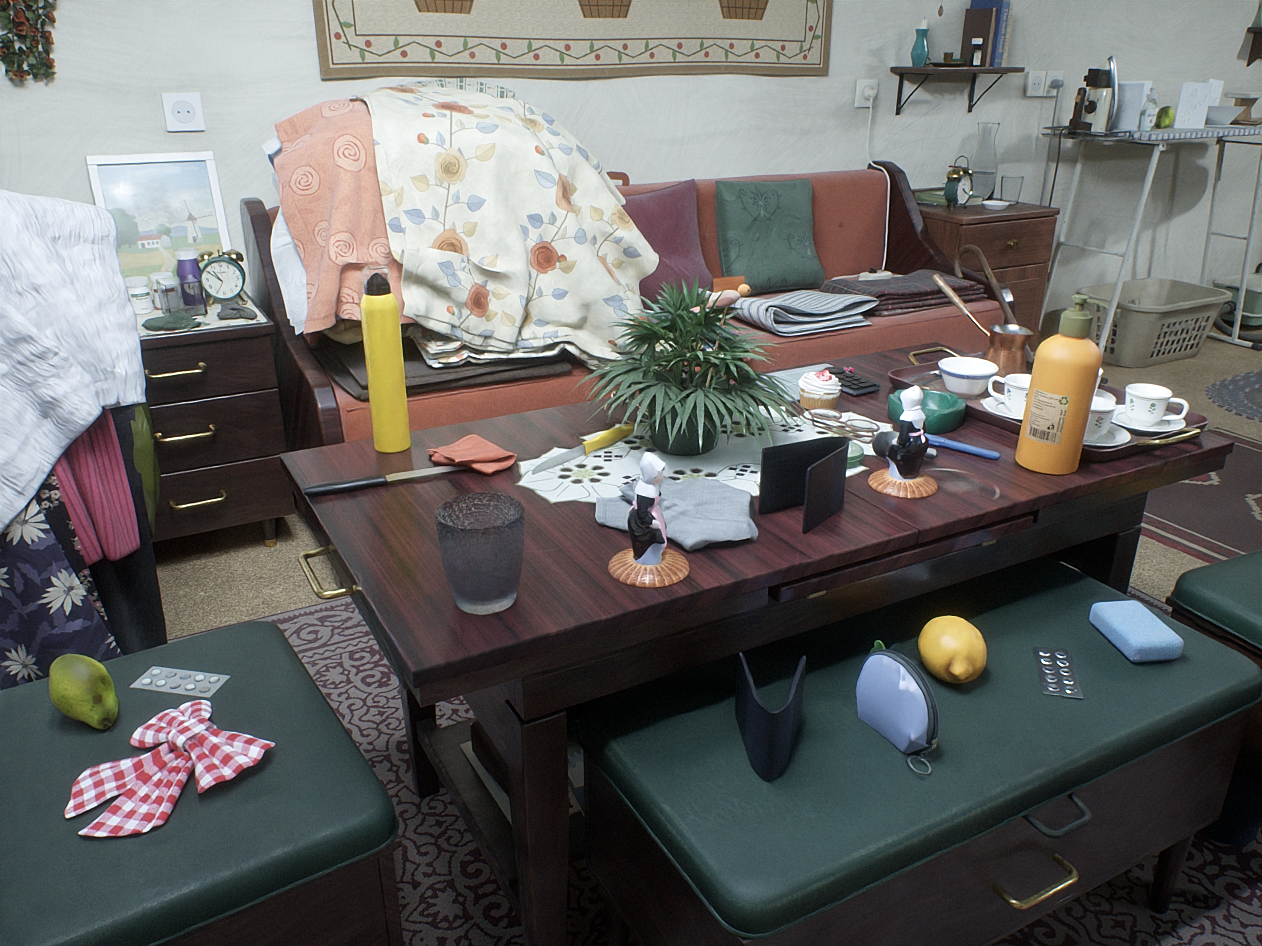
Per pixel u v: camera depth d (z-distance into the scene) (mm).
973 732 1115
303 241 2017
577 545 1140
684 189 2825
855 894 957
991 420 1500
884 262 3318
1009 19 3260
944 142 3497
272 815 991
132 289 2224
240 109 2402
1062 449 1319
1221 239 4465
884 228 3299
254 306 2321
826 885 934
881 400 1614
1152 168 3436
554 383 2287
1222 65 4064
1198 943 1368
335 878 1005
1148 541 2494
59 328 1487
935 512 1227
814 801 1012
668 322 1384
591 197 2188
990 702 1164
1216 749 1266
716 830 978
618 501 1246
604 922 1394
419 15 2516
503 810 1348
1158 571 2351
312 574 1145
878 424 1509
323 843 972
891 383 1672
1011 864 1113
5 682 1571
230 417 2230
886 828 984
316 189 1973
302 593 2232
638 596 1036
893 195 3258
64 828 971
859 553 1146
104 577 1644
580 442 1435
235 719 1127
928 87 3380
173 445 2192
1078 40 3636
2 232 1439
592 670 1062
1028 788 1054
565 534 1166
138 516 1675
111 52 2239
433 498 1256
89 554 1584
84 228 1578
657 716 1139
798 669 1072
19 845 954
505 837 1308
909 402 1251
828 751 1081
